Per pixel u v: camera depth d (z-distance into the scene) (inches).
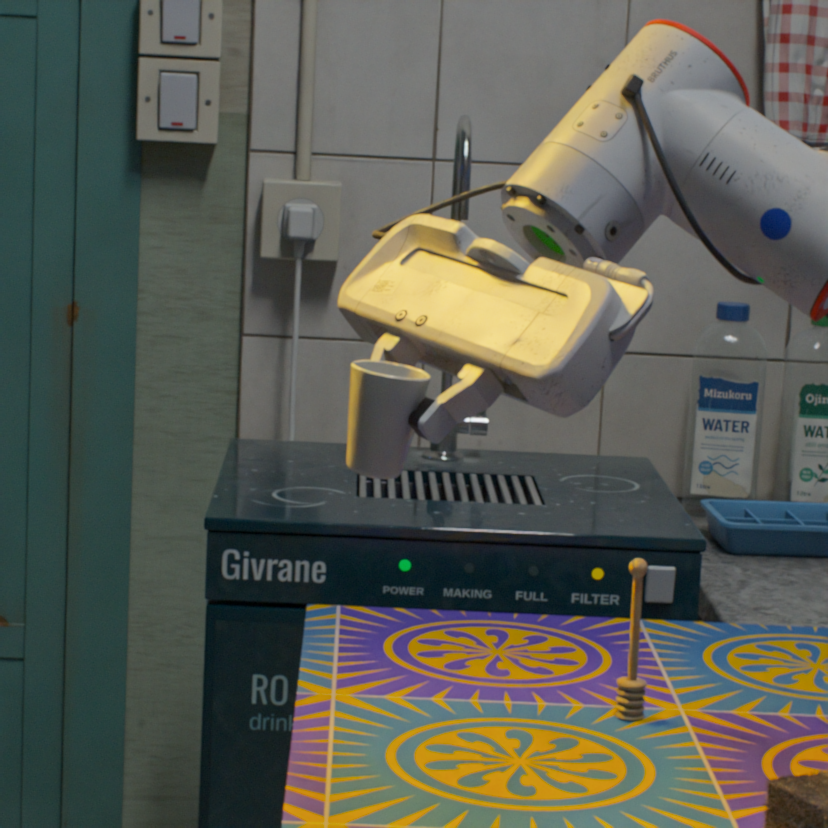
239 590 69.17
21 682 92.30
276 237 87.34
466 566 69.23
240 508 70.19
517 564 69.28
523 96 87.94
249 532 68.96
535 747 52.88
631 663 55.35
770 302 89.76
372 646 61.00
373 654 60.21
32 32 87.43
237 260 89.15
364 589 69.29
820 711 57.09
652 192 46.43
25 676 92.16
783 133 46.55
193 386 90.04
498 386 44.81
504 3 87.26
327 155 88.19
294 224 85.99
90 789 92.92
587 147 46.08
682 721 55.59
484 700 56.49
